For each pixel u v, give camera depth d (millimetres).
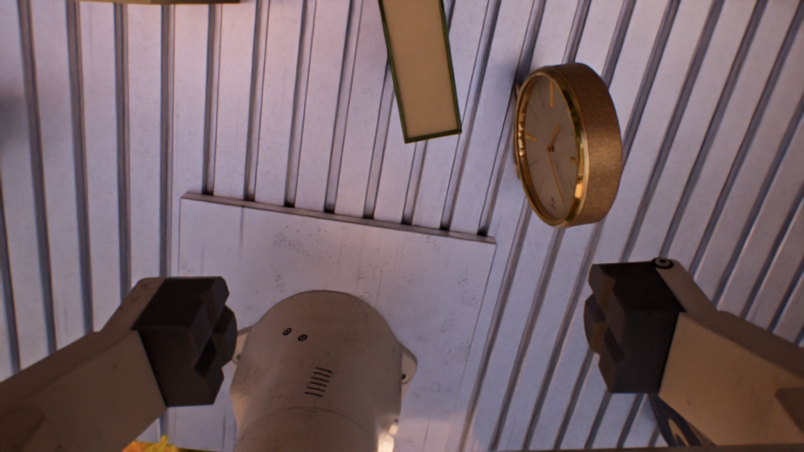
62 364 78
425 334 535
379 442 467
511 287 535
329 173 485
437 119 270
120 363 84
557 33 446
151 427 582
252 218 481
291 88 454
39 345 538
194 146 469
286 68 447
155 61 441
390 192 492
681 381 87
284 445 354
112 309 526
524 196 499
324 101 459
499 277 530
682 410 88
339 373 430
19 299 518
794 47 458
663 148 498
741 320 81
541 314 549
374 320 511
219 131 465
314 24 435
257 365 456
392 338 525
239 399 444
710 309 84
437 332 534
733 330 79
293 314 491
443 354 544
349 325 484
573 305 554
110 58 439
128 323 87
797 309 559
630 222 514
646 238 521
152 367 90
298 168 481
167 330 86
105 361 81
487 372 573
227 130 465
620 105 471
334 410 392
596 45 451
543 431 607
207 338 93
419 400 565
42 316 526
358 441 382
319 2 429
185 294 93
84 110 453
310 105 460
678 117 481
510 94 463
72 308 524
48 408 75
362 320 499
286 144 471
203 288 95
